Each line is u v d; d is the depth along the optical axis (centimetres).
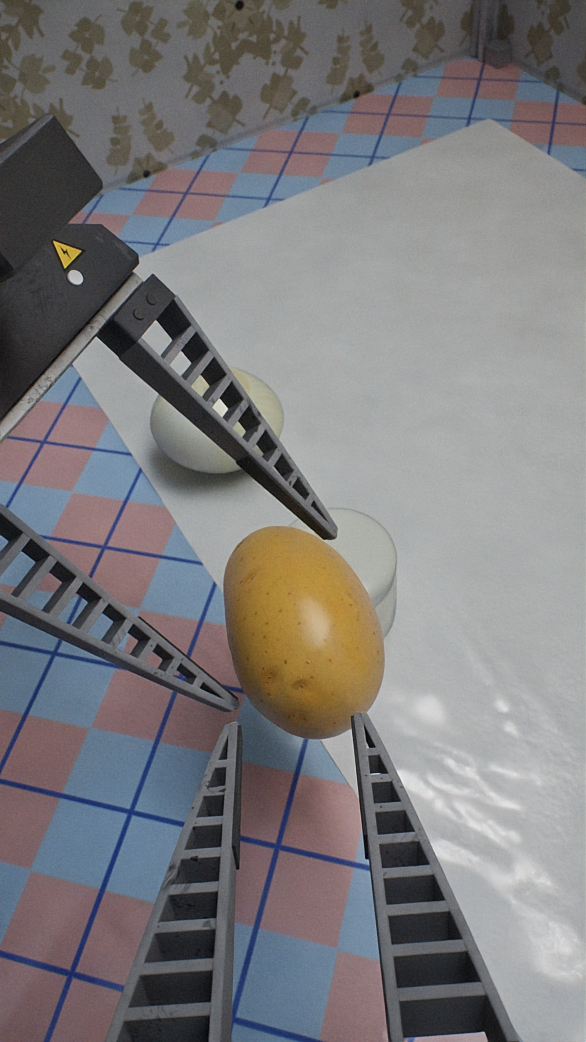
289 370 60.2
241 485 54.2
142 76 70.9
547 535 50.1
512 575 48.6
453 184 72.3
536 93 80.4
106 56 68.4
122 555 51.8
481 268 65.3
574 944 37.1
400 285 64.8
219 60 73.3
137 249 70.5
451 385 58.1
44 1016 37.1
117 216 73.7
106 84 69.8
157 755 44.0
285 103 79.1
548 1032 35.2
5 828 42.3
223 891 23.8
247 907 39.2
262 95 77.4
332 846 40.5
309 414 57.5
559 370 58.1
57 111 69.2
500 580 48.5
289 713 30.8
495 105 79.7
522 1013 35.7
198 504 53.6
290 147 78.1
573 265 64.6
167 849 41.0
